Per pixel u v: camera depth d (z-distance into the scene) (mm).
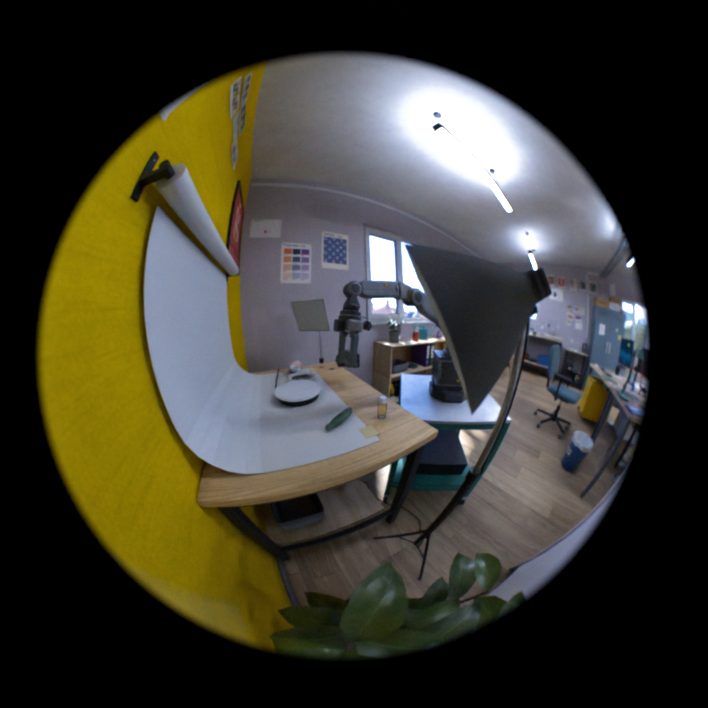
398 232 1831
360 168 1053
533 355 2540
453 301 175
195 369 383
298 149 731
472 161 400
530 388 1826
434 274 175
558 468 431
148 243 129
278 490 286
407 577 299
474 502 626
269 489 284
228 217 661
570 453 374
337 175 1174
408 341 1972
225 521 263
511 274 162
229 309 934
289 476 329
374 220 1665
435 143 522
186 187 124
